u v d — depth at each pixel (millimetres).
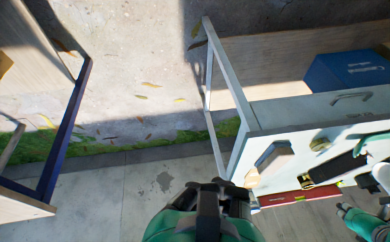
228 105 1232
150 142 1768
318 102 548
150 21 924
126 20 905
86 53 1007
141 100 1334
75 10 844
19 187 493
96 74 1118
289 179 745
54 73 837
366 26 911
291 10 975
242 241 117
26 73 819
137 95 1292
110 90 1226
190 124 1631
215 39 787
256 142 465
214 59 941
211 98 1159
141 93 1283
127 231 1382
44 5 815
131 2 849
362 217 417
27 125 1365
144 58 1079
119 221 1429
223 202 212
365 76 875
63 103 1256
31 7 816
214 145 1091
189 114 1525
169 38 1006
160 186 1586
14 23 666
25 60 774
